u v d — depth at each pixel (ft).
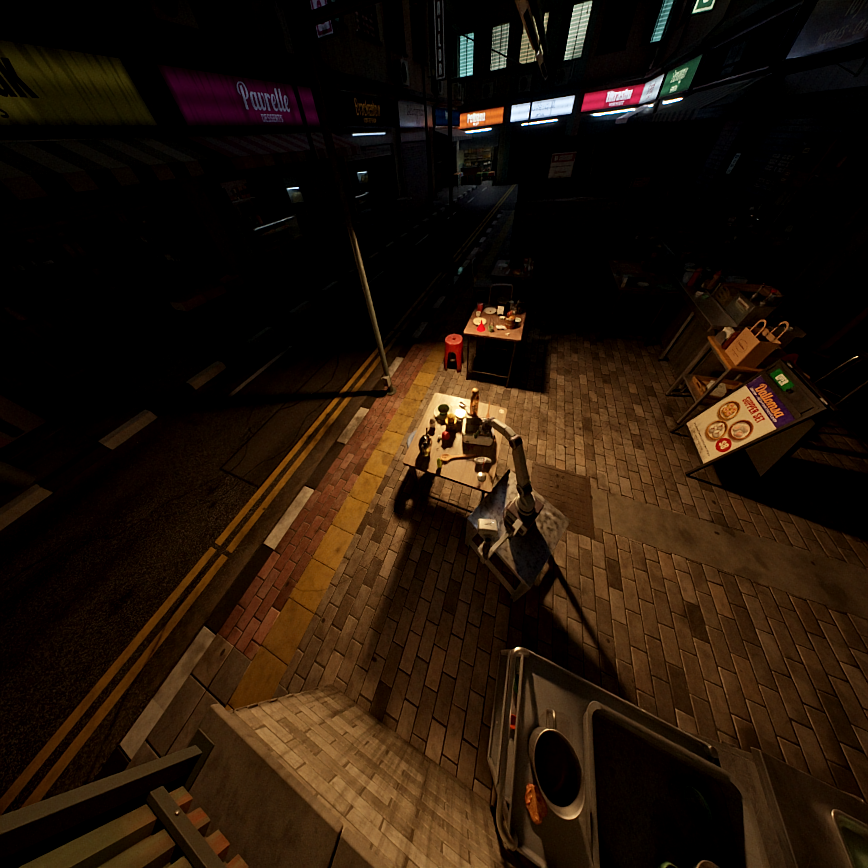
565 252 21.938
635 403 9.886
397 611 6.104
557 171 18.926
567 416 9.739
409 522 7.525
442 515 7.578
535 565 4.885
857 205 10.009
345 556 7.037
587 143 17.577
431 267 22.723
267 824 2.226
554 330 13.942
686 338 10.107
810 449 7.979
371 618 6.056
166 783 2.237
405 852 2.444
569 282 18.028
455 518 7.482
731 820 2.369
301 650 5.778
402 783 3.439
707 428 7.585
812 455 7.842
